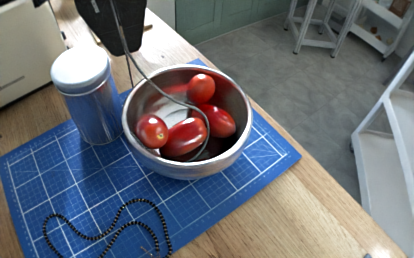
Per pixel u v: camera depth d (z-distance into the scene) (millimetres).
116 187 385
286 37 2204
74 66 332
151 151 376
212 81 367
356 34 2162
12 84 437
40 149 414
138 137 328
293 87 1832
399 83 1046
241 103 387
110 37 253
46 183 379
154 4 1474
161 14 1559
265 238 353
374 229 360
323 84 1874
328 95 1808
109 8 236
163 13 1562
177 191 387
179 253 337
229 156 322
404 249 1014
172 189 388
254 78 1861
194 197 383
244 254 339
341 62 2055
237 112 399
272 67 1946
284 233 358
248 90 1787
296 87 1834
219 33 2120
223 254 338
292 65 1977
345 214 375
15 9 359
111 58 562
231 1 1853
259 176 407
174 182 395
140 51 579
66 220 342
